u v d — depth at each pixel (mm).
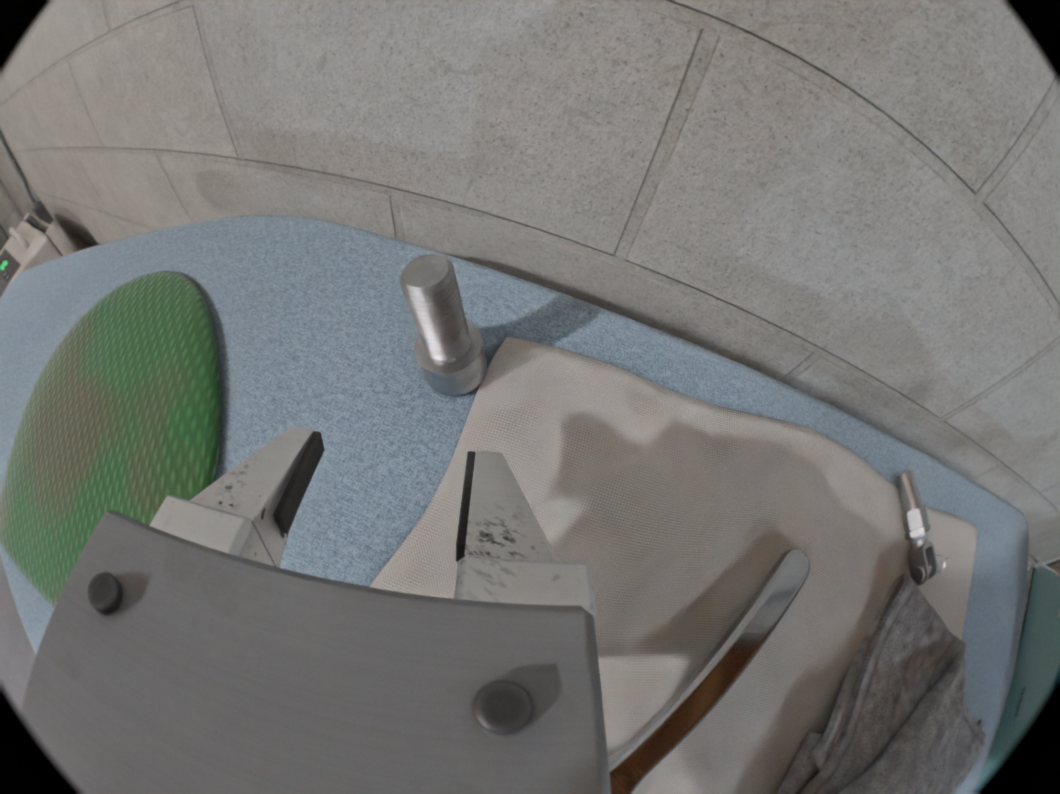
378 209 370
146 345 176
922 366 277
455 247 386
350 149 312
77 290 192
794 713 139
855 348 303
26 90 219
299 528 161
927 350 261
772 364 367
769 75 166
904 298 237
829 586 172
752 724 138
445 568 161
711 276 311
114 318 179
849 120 162
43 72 197
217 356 189
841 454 206
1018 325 180
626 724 138
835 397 366
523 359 206
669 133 225
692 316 357
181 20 190
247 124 304
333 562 157
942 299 217
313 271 219
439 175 315
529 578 66
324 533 162
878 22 104
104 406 156
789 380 376
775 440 206
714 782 123
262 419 179
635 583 168
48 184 531
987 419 273
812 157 195
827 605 167
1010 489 331
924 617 148
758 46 154
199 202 441
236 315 201
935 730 93
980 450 313
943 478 210
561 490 183
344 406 188
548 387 203
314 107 277
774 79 166
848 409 372
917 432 349
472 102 248
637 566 171
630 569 170
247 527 64
